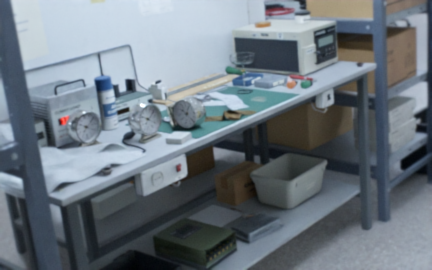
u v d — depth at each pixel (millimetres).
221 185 3288
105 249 3051
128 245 2969
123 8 2777
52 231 1873
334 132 3868
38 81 2518
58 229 3253
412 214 3485
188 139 2288
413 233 3283
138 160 2140
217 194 3331
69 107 2330
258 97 2737
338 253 3164
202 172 3802
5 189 2046
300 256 3172
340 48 3384
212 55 3225
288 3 4078
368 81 3335
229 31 3294
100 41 2711
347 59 3377
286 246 3282
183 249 2721
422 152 3938
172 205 3400
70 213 1949
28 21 2451
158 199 3493
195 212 3241
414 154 3977
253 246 2846
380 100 3242
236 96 2778
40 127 2299
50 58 2544
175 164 2205
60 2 2545
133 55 2851
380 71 3196
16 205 3416
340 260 3099
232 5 3286
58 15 2546
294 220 3049
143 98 2658
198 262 2689
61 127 2318
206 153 3802
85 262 2015
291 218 3073
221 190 3299
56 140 2311
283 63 3062
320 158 3331
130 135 2361
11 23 1694
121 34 2787
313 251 3207
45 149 2274
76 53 2630
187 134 2282
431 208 3531
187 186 3628
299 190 3166
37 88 2423
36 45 2489
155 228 3153
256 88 2897
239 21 3341
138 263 2670
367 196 3301
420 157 3956
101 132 2483
